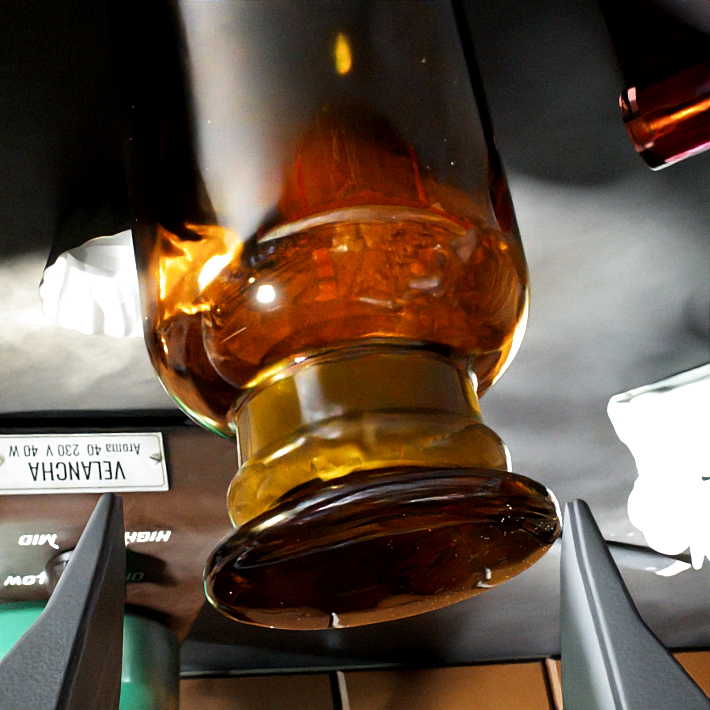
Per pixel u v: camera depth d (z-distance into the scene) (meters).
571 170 0.445
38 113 0.388
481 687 0.776
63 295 0.439
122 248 0.441
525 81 0.408
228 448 0.514
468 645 0.768
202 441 0.513
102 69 0.379
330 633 0.724
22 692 0.221
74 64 0.375
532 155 0.436
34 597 0.541
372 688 0.758
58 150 0.402
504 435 0.579
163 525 0.507
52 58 0.372
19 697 0.220
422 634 0.745
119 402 0.515
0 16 0.357
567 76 0.409
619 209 0.465
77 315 0.442
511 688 0.780
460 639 0.759
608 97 0.419
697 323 0.531
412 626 0.733
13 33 0.363
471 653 0.779
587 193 0.456
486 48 0.394
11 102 0.383
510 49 0.396
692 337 0.539
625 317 0.520
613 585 0.242
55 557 0.509
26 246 0.435
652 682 0.225
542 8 0.385
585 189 0.454
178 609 0.569
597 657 0.233
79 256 0.441
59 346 0.481
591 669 0.237
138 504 0.499
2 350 0.477
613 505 0.651
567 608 0.256
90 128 0.396
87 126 0.396
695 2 0.391
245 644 0.720
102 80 0.382
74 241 0.411
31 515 0.490
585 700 0.242
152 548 0.521
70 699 0.221
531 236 0.470
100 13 0.362
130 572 0.535
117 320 0.449
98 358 0.490
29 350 0.480
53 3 0.357
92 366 0.494
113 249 0.441
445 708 0.765
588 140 0.434
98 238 0.436
